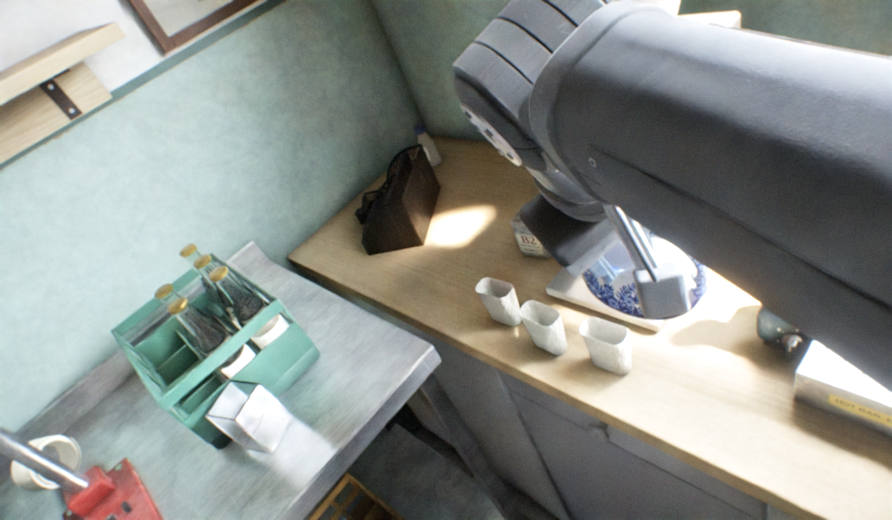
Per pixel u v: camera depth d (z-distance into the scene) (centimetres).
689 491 78.7
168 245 110.2
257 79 114.3
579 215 32.3
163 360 103.6
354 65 129.9
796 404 62.1
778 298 13.0
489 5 106.4
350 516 142.6
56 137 92.6
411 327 111.8
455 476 143.1
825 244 10.4
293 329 87.6
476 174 126.1
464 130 140.1
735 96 12.8
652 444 67.5
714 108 13.1
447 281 101.0
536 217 34.8
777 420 61.6
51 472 78.8
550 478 123.6
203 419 81.1
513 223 93.8
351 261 117.8
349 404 82.8
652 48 15.7
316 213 132.9
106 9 93.0
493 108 22.6
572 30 21.5
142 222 105.6
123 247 104.4
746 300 74.8
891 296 9.4
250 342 99.2
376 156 141.4
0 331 94.0
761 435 61.0
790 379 64.5
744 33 14.5
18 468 87.3
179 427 92.9
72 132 94.0
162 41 98.4
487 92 22.5
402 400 84.2
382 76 136.3
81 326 102.7
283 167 123.6
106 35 74.8
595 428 78.8
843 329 11.0
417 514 139.0
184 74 104.2
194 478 82.9
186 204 110.6
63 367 102.4
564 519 141.5
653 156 14.5
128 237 104.6
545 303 87.9
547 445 108.6
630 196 16.7
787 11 73.5
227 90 110.6
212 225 115.5
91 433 100.5
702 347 71.9
